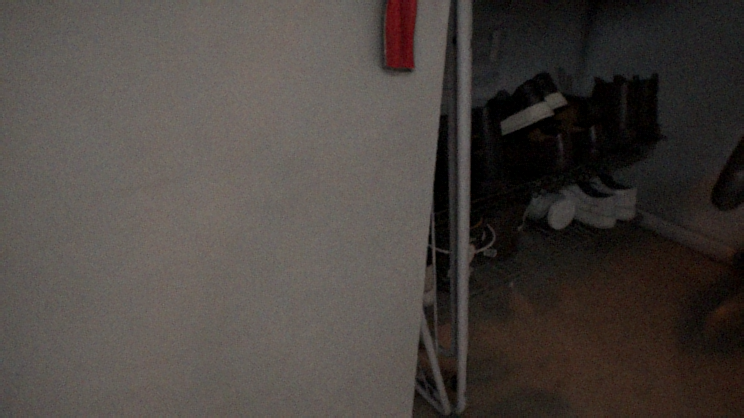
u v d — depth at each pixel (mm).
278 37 446
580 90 1802
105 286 441
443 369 1130
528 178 1469
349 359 662
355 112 522
